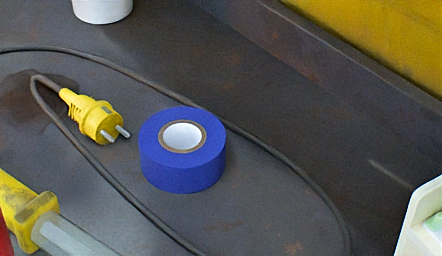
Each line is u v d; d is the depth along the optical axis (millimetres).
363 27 803
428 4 718
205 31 938
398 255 588
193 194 728
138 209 708
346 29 825
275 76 866
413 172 736
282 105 826
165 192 731
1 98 846
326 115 811
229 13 933
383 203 706
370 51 807
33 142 790
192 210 711
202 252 661
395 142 772
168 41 924
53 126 809
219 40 923
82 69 885
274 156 761
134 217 706
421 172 735
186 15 965
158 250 673
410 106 745
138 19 961
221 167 739
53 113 814
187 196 726
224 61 890
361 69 784
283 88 849
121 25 952
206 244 677
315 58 837
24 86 863
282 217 700
